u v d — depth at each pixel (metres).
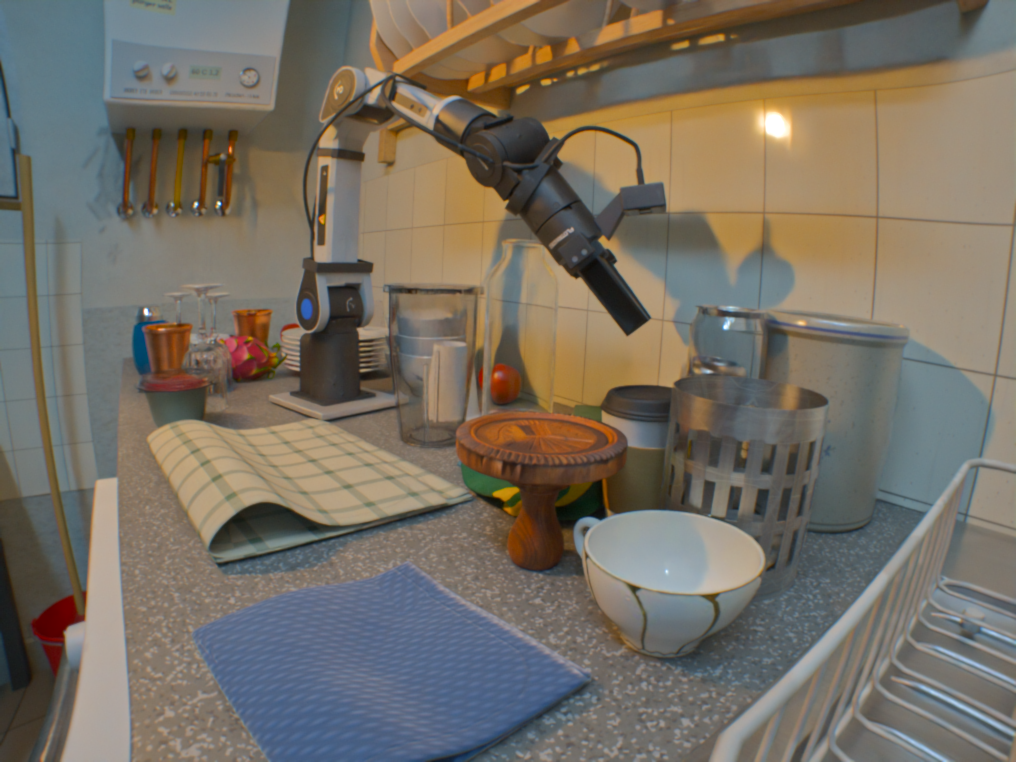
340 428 0.646
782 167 0.539
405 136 1.179
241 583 0.318
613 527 0.326
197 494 0.374
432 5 0.648
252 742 0.193
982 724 0.209
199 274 1.360
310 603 0.284
